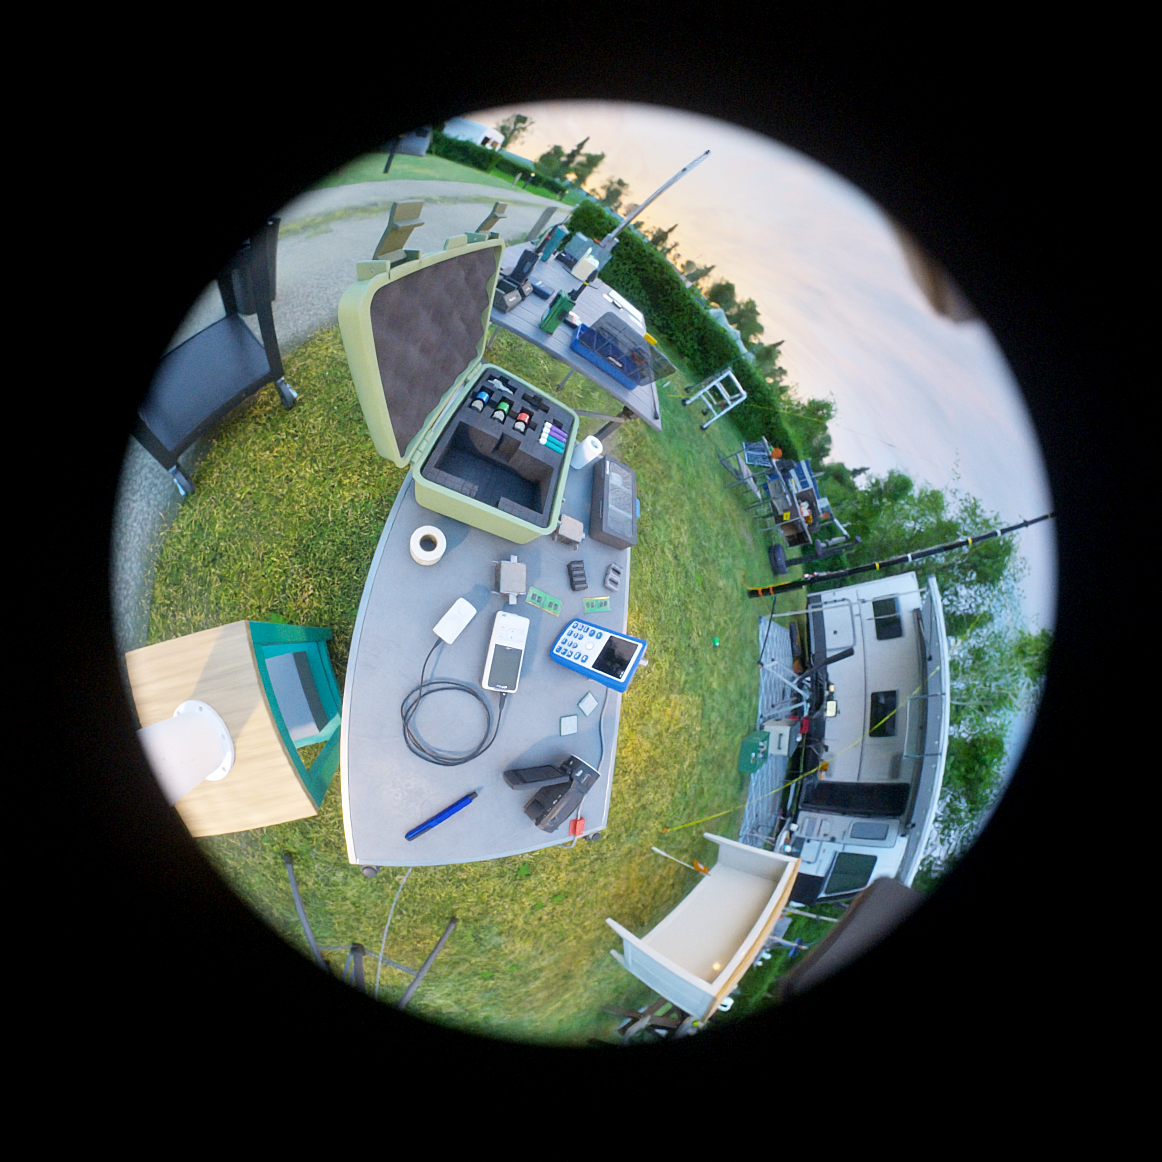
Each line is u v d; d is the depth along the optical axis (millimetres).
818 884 934
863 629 3037
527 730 386
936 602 1126
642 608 1512
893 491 4676
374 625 288
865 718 2522
